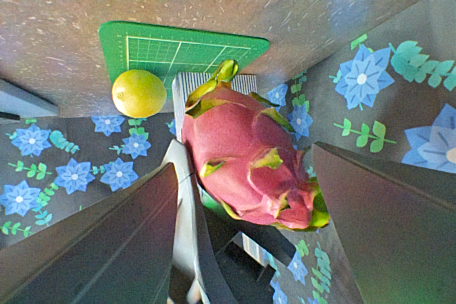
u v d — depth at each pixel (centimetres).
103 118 52.3
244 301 14.2
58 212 49.3
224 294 12.0
